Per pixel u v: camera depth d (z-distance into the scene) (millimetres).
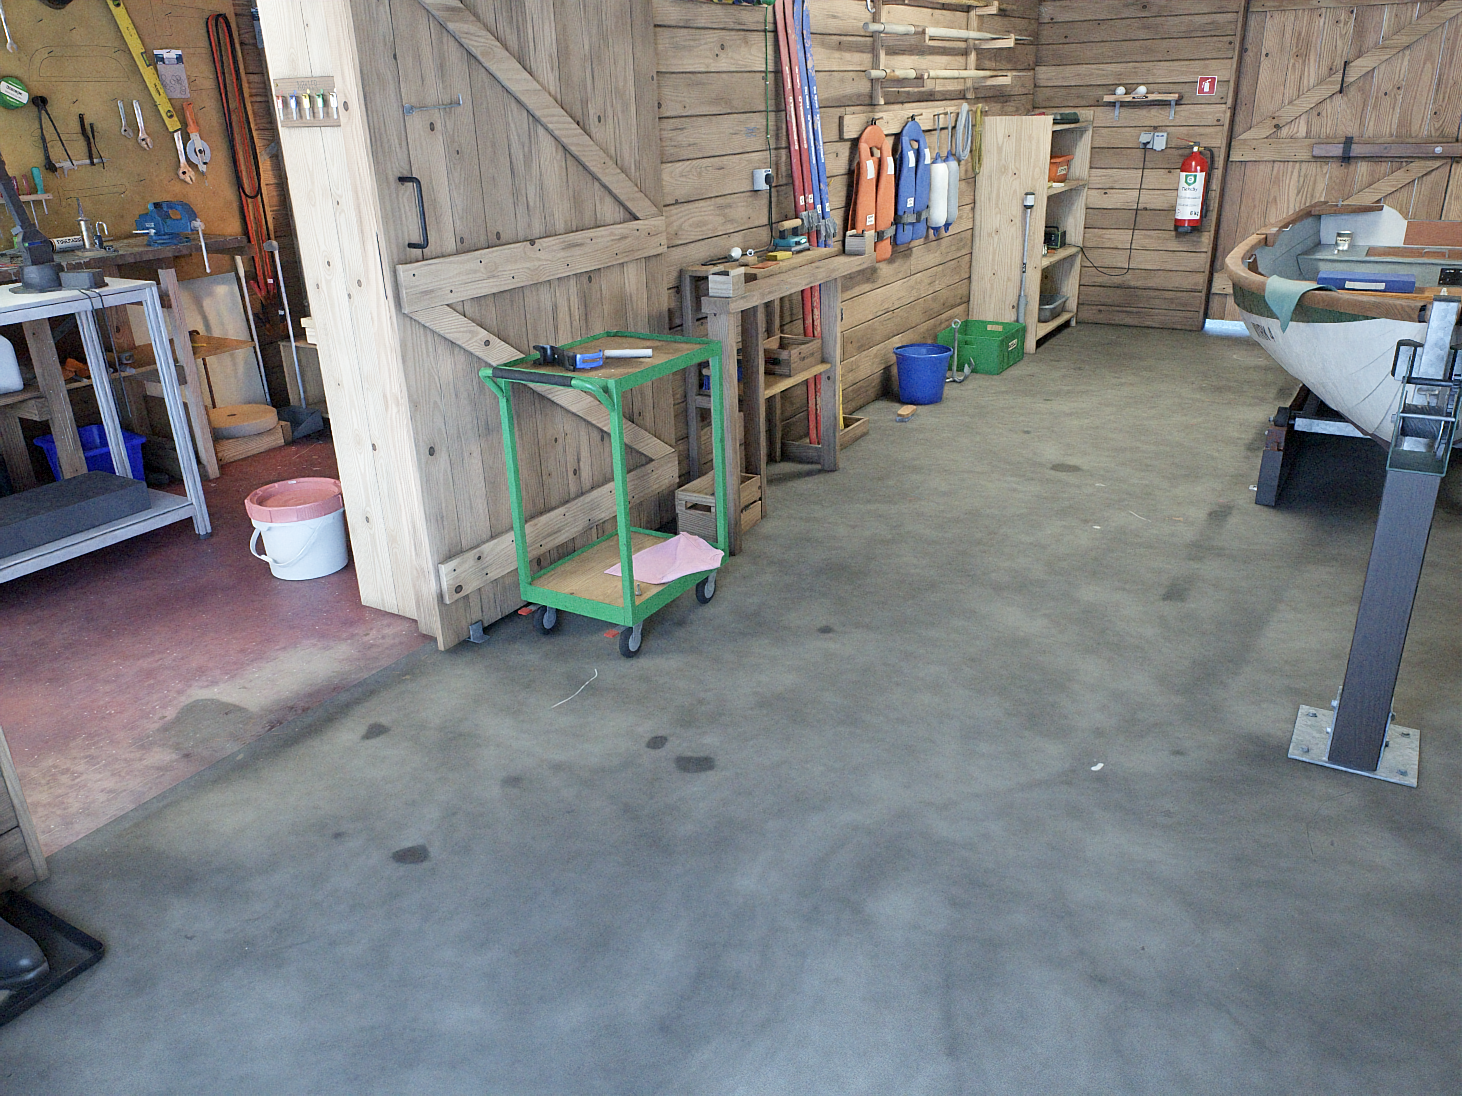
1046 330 6665
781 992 1968
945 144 5860
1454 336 2647
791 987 1978
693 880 2254
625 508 2932
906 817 2426
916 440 4992
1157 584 3498
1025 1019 1894
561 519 3520
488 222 3050
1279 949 2026
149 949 2119
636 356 3085
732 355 3569
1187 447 4775
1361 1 6041
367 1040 1896
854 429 4970
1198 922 2097
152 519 3936
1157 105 6625
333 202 2991
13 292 3638
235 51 5017
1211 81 6435
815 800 2494
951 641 3184
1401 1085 1747
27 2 4294
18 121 4339
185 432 3983
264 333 5566
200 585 3728
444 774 2637
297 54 2872
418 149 2797
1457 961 1985
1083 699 2864
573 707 2907
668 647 3205
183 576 3804
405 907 2206
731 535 3794
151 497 4126
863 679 2996
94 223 4654
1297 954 2013
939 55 5589
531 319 3269
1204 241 6744
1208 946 2039
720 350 3205
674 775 2603
